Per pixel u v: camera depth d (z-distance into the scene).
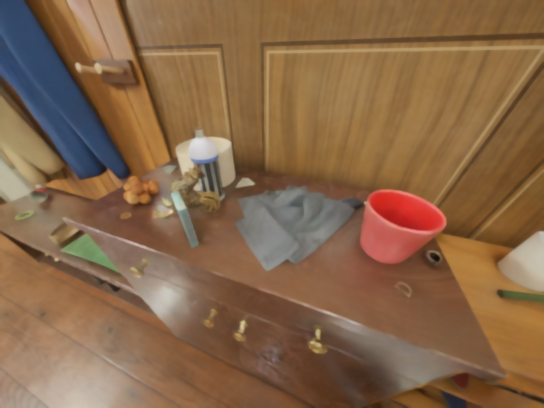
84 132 0.665
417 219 0.312
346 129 0.459
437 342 0.226
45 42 0.548
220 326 0.516
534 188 0.400
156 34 0.483
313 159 0.532
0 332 0.975
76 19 0.518
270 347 0.469
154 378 0.833
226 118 0.551
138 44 0.514
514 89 0.330
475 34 0.310
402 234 0.255
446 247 0.469
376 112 0.418
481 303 0.358
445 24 0.315
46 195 1.181
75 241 0.866
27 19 0.515
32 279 1.216
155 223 0.394
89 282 1.148
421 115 0.395
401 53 0.352
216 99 0.528
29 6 0.544
